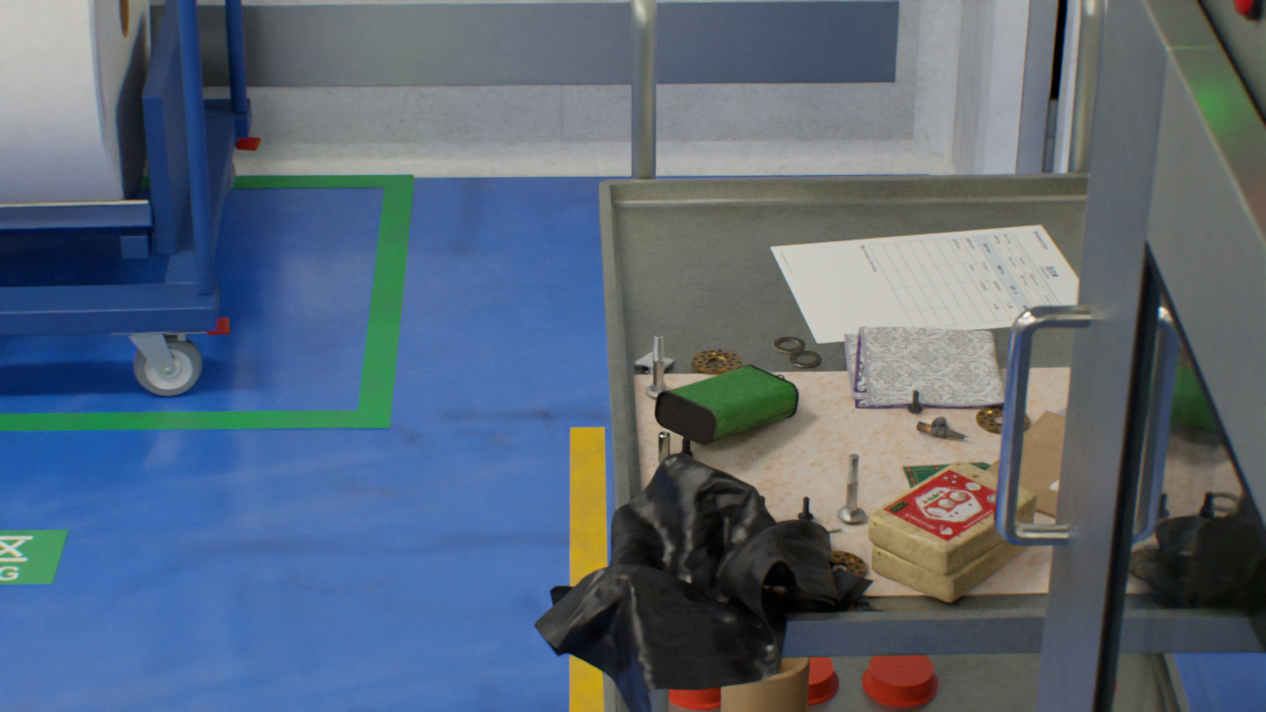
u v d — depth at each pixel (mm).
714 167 4571
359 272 4244
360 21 4433
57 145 3745
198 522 3609
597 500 3654
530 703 3256
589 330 4077
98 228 3893
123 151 3906
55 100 3694
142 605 3438
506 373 3962
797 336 2607
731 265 2738
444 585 3478
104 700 3261
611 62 4478
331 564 3520
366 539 3572
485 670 3315
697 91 4511
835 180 2855
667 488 2257
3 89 3680
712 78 4496
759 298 2676
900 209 2851
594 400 3893
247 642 3367
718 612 2149
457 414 3858
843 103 4527
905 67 4495
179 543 3564
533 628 3394
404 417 3851
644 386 2518
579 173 4559
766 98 4520
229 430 3819
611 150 4564
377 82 4490
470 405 3881
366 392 3910
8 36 3652
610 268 2677
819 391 2510
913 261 2745
